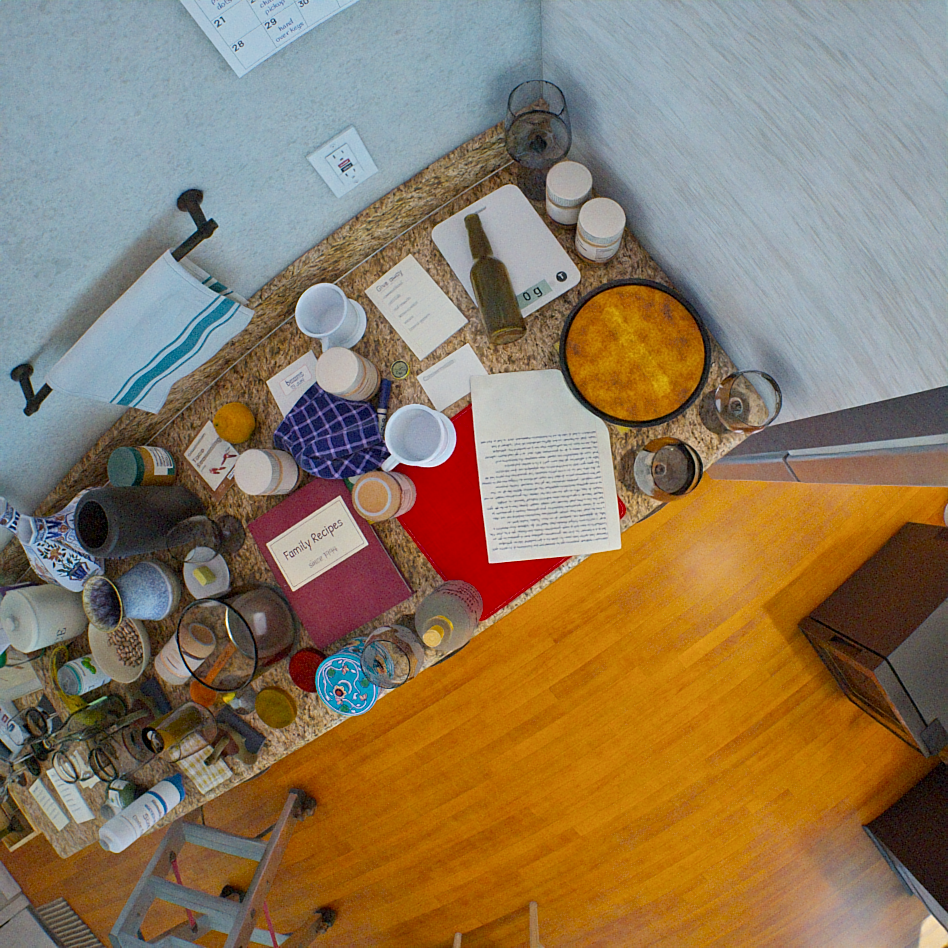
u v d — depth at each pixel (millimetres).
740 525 1759
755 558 1752
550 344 872
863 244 431
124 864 1652
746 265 640
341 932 1647
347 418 847
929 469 604
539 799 1698
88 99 326
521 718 1719
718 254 684
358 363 756
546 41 652
